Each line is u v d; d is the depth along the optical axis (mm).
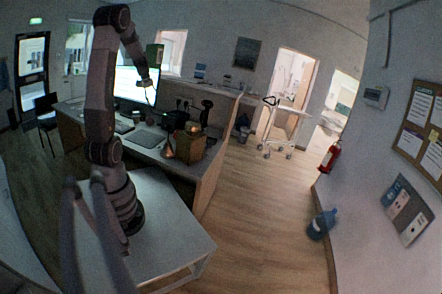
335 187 1390
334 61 2294
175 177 1739
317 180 1880
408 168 456
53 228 667
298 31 2315
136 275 331
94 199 128
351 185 1114
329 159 1549
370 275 380
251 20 2513
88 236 379
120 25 247
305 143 3186
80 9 1919
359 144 1153
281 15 2276
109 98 312
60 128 1330
